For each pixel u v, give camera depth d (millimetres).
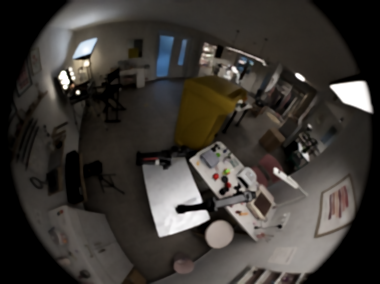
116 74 1620
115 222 954
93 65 2028
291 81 3230
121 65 2720
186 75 4787
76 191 696
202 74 4787
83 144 1551
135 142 1928
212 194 1577
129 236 888
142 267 600
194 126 1563
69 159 888
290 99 3958
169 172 1001
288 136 2974
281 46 1160
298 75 2347
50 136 605
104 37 1603
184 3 792
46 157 457
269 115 4376
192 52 3918
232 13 826
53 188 371
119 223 967
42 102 411
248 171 990
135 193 1335
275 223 628
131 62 2873
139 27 2023
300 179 827
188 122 1572
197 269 591
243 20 936
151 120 2418
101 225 693
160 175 960
